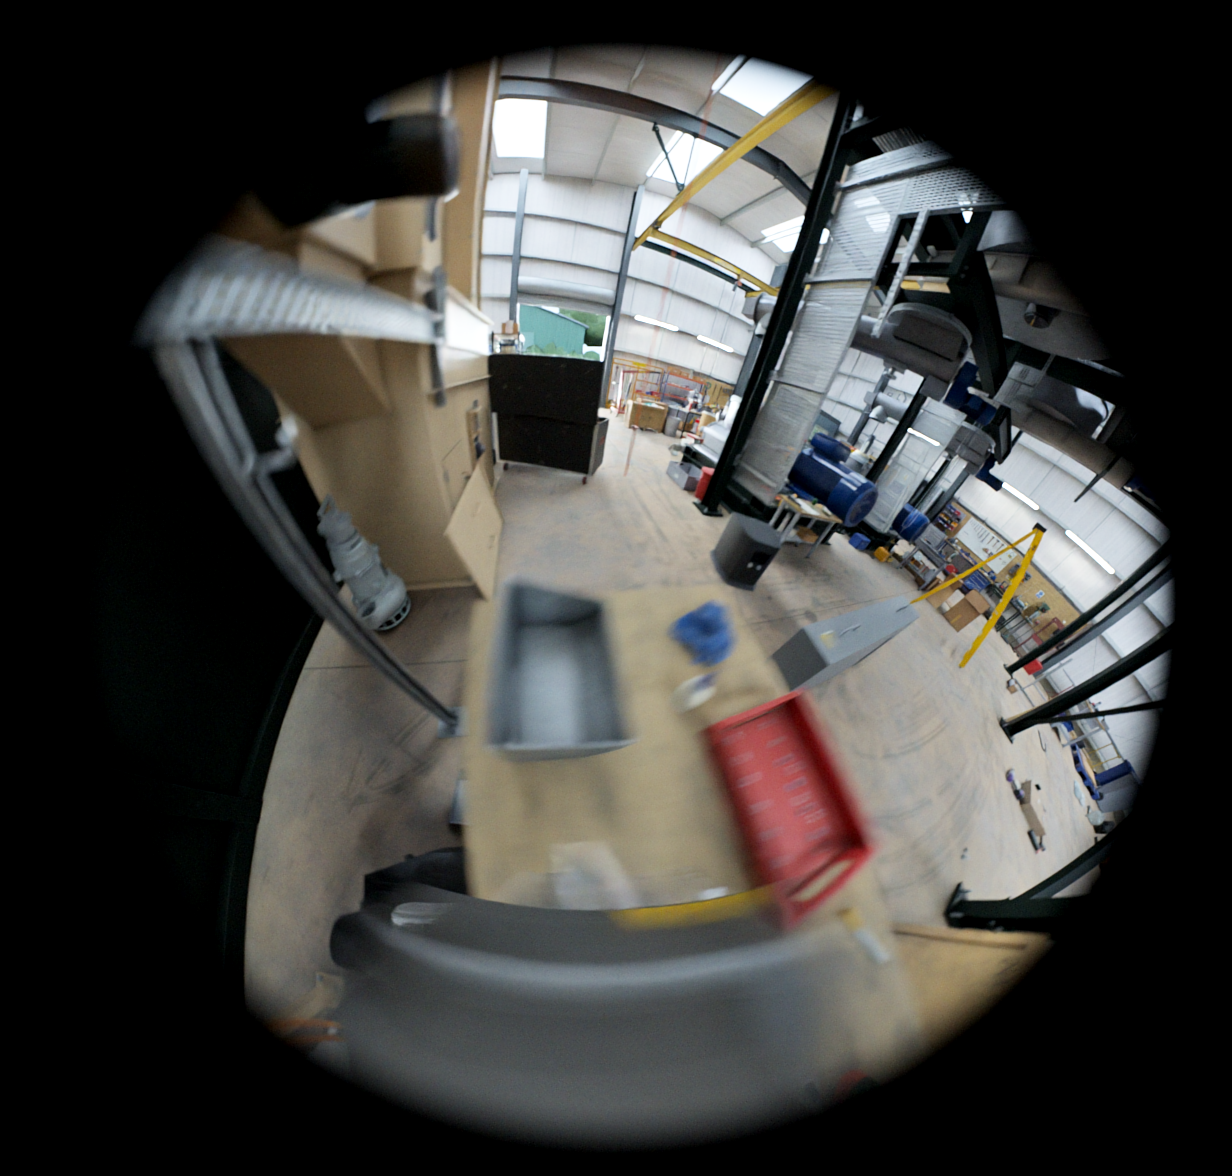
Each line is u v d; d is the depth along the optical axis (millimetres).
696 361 7605
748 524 1832
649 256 4588
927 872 566
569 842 249
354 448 760
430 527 1185
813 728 344
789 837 261
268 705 632
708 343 7013
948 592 2715
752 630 1680
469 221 631
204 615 389
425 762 820
